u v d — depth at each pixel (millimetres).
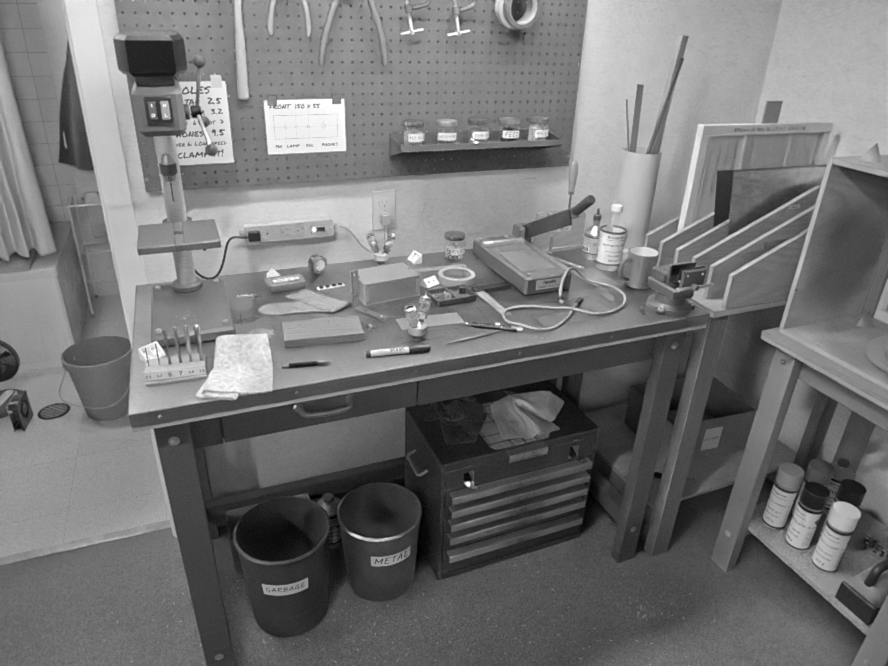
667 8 1868
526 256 1752
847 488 1726
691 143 2119
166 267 1635
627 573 1926
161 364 1217
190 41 1418
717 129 1708
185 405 1140
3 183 2557
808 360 1528
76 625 1688
